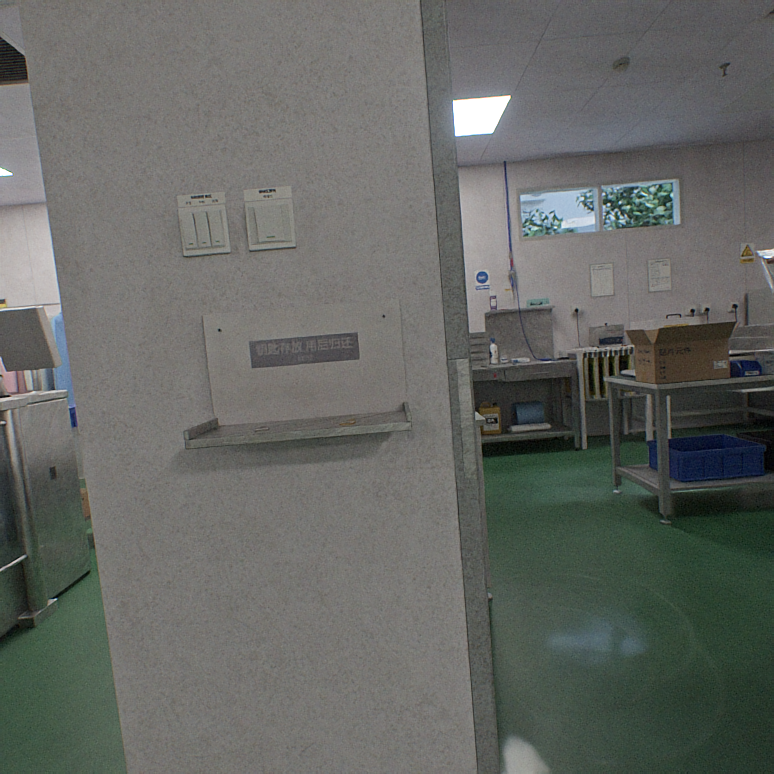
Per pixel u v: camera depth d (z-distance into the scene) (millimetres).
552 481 3486
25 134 3317
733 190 4668
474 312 4763
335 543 937
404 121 869
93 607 2208
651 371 2558
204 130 869
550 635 1722
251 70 860
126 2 850
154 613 948
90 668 1758
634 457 3932
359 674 961
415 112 867
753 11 2650
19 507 2071
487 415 4425
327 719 969
